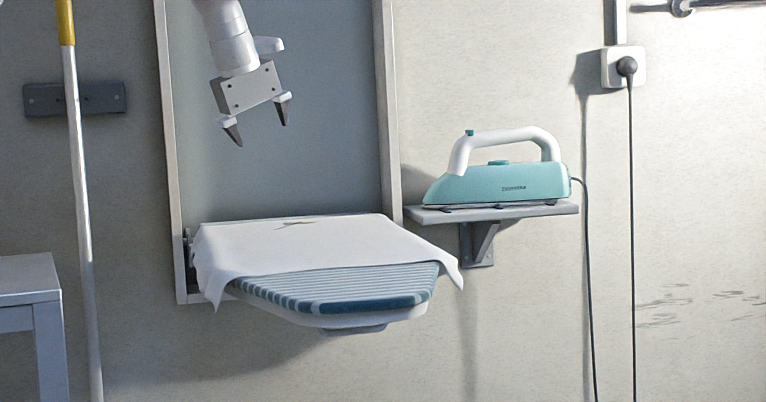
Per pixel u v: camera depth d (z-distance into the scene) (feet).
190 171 7.628
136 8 7.490
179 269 7.335
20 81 7.412
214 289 5.547
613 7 8.059
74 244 7.575
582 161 8.136
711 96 8.255
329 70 7.722
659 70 8.166
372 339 7.999
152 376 7.754
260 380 7.888
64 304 7.603
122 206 7.603
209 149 7.635
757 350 8.522
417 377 8.085
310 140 7.748
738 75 8.274
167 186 7.641
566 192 7.574
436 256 5.659
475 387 8.169
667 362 8.408
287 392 7.930
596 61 8.078
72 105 7.170
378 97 7.734
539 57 8.002
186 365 7.787
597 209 8.193
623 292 8.293
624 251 8.262
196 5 6.649
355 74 7.756
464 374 8.145
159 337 7.735
